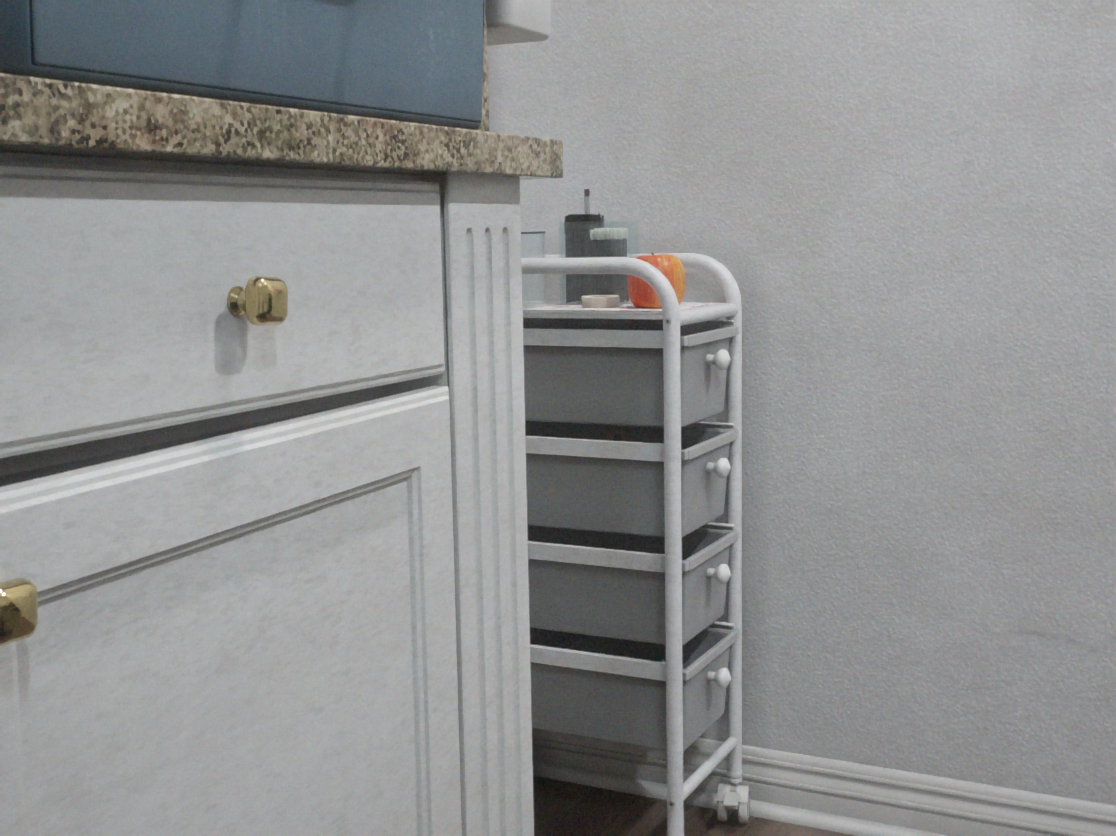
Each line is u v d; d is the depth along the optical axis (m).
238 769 0.843
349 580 0.942
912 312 1.781
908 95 1.747
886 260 1.787
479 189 1.067
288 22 0.856
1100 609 1.725
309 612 0.901
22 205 0.672
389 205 0.959
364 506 0.953
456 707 1.070
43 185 0.684
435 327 1.022
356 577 0.950
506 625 1.141
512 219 1.118
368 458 0.941
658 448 1.685
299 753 0.901
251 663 0.848
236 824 0.845
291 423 0.870
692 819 1.939
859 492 1.844
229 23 0.807
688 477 1.710
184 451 0.776
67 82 0.665
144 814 0.769
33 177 0.680
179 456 0.771
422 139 0.950
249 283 0.795
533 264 1.707
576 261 1.681
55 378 0.696
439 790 1.051
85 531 0.704
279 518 0.859
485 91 1.120
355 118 0.878
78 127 0.671
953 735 1.831
